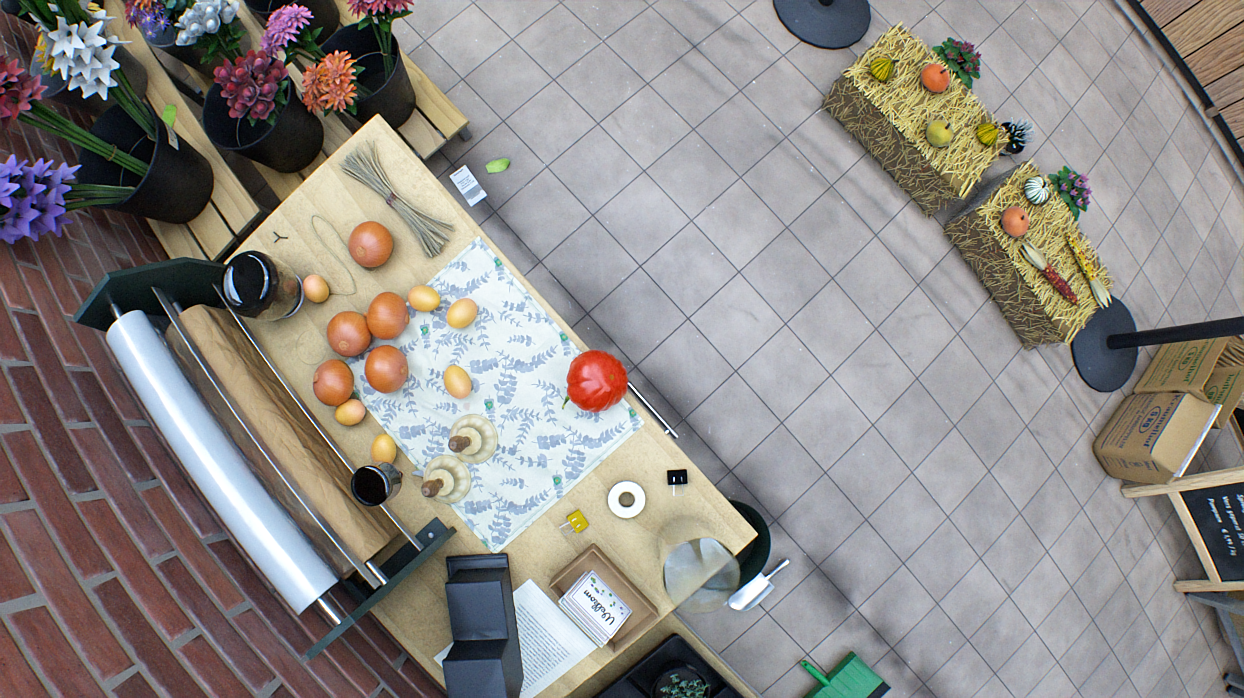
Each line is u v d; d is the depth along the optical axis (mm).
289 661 869
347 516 1019
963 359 2055
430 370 1199
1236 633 1747
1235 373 1750
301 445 1044
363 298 1209
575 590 1131
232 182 1460
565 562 1177
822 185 2093
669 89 2114
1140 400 1931
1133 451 1787
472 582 1062
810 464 2032
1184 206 2102
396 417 1193
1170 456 1640
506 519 1181
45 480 657
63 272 1006
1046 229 1830
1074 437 2037
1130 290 2075
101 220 1284
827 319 2063
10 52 1227
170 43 1546
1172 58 2145
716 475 2029
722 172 2094
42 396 751
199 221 1453
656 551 1179
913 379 2050
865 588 2003
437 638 1165
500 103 2109
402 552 1173
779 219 2085
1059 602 1993
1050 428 2039
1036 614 1991
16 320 785
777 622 1996
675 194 2089
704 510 1184
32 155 1111
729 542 1180
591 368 1117
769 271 2073
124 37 1493
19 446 645
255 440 951
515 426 1192
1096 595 1993
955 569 2006
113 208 1173
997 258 1891
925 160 1854
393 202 1206
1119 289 2075
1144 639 1976
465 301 1171
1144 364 2055
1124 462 1854
